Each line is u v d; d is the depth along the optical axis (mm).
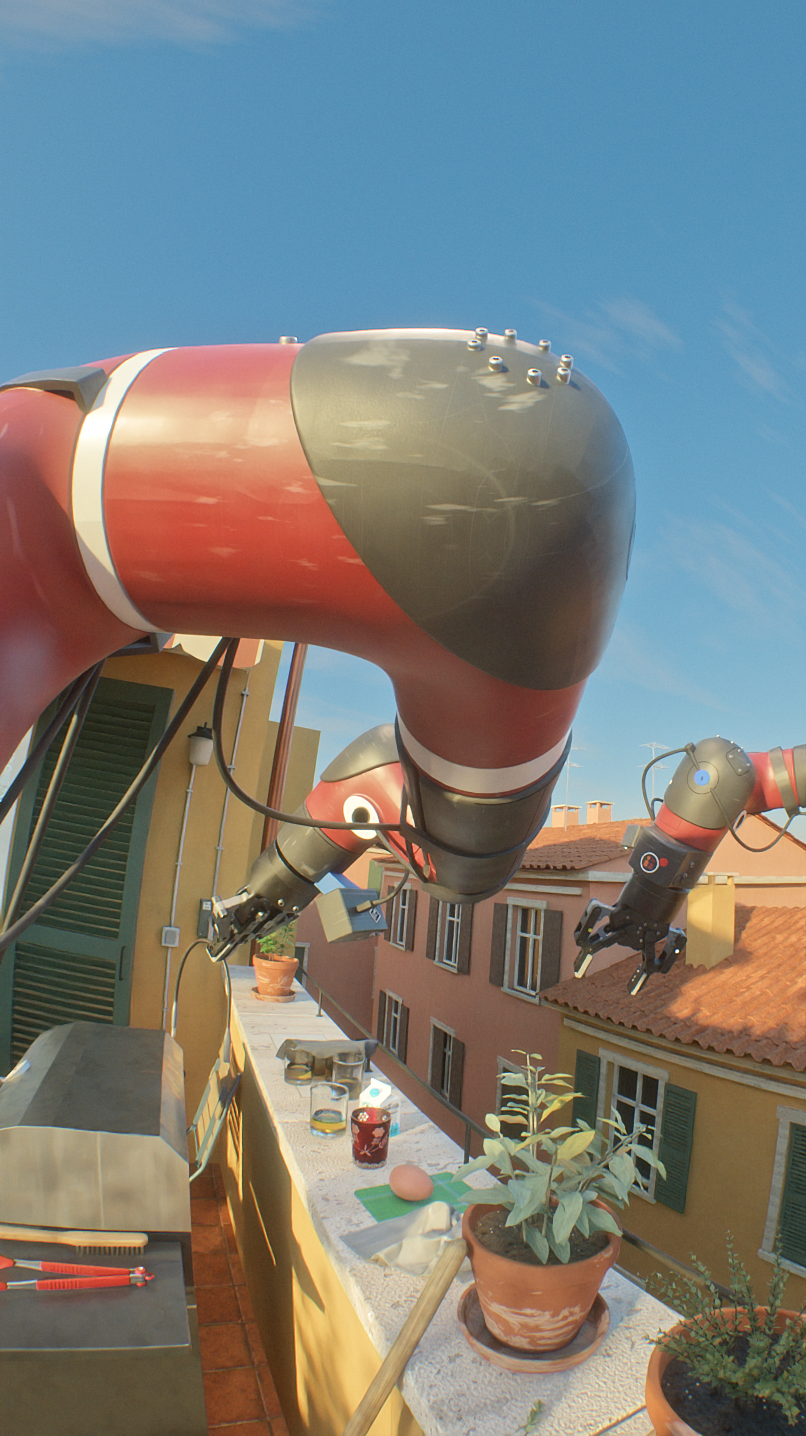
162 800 2367
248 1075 1431
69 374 121
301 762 7210
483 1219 505
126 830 2095
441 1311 452
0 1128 556
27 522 124
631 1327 427
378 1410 314
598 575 160
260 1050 1317
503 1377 350
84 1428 404
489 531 136
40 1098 681
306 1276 715
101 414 126
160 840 2321
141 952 2148
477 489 131
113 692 2195
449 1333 414
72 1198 577
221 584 147
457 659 173
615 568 166
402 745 280
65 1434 383
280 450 129
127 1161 652
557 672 187
